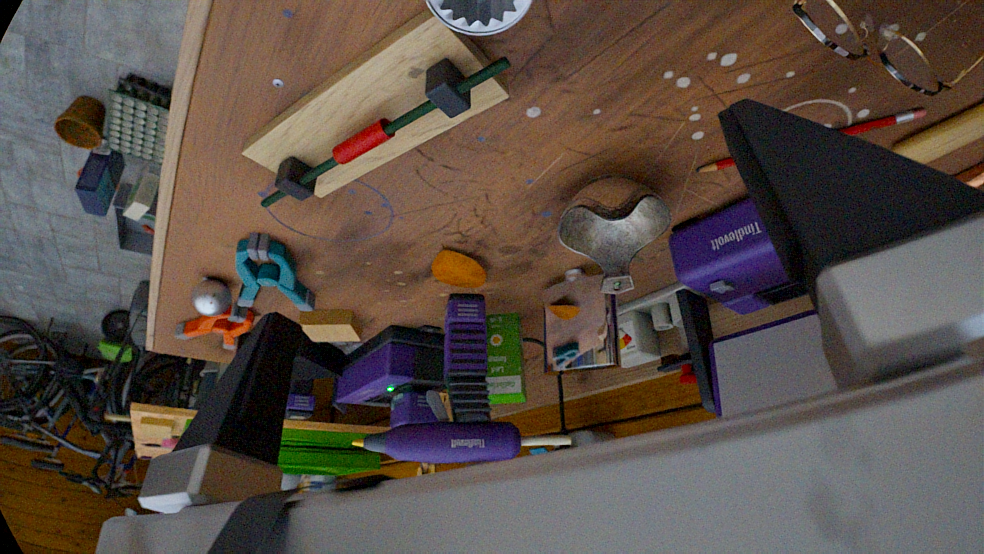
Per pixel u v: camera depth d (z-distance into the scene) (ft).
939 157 1.198
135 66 4.084
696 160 1.211
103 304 9.086
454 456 1.677
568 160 1.195
